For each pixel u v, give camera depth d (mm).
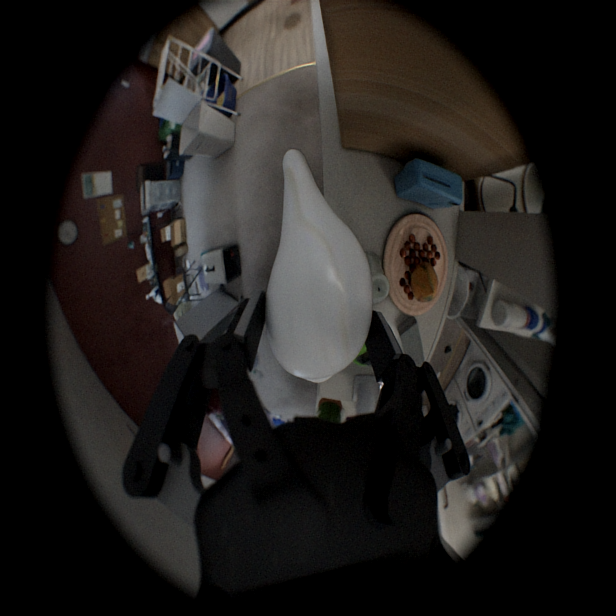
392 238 254
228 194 1283
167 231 1580
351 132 158
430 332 294
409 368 54
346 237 75
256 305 77
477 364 607
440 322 272
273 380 2132
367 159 217
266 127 883
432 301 255
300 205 76
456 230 173
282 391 2174
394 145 144
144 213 999
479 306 564
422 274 209
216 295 1588
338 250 70
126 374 854
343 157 234
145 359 1315
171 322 2023
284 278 75
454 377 1035
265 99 721
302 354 74
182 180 1378
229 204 1327
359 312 72
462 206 140
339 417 514
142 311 1307
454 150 59
